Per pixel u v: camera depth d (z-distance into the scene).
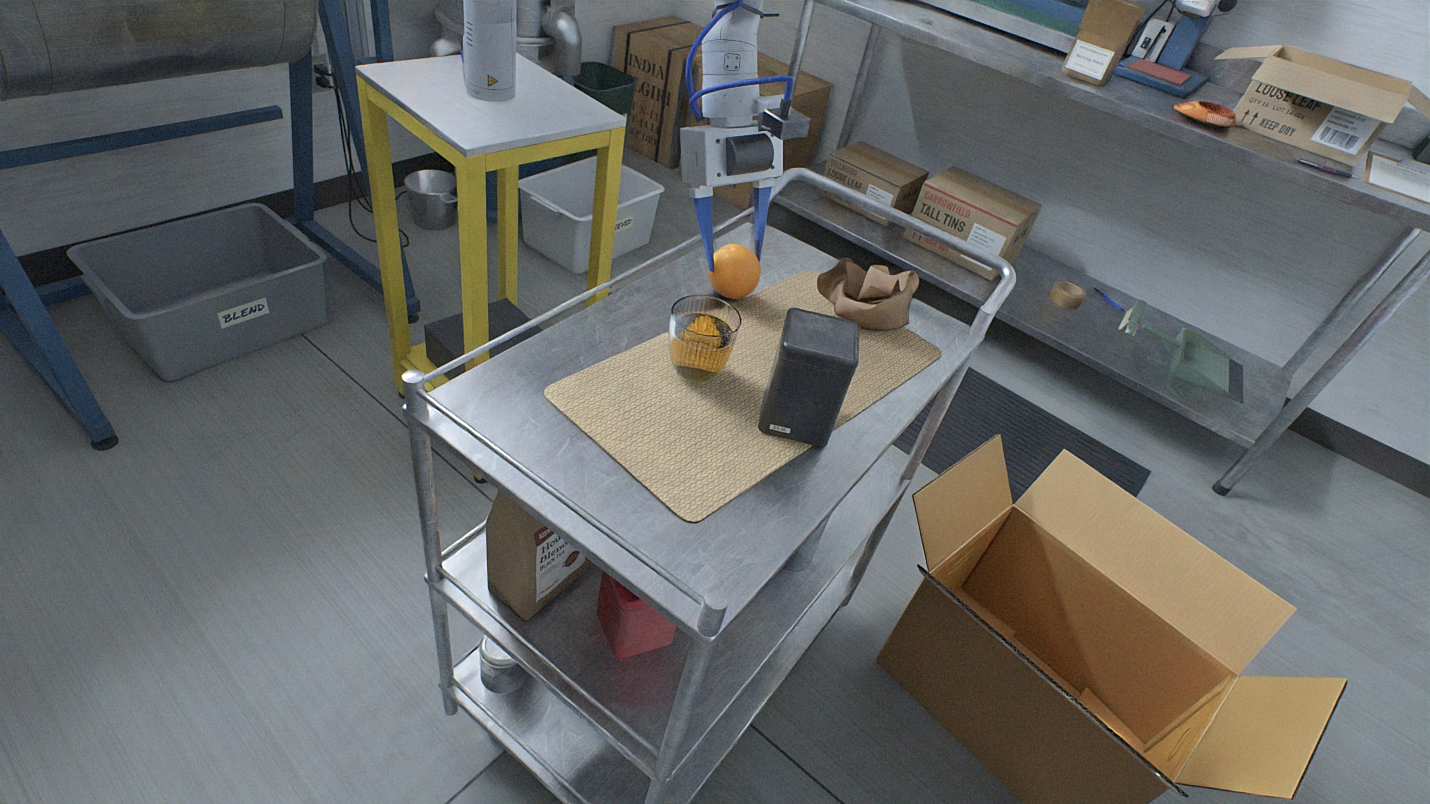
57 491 1.642
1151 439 2.431
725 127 1.001
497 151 1.339
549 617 1.052
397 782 1.325
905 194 2.757
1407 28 2.025
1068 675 1.684
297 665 1.448
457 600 1.048
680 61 3.029
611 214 1.620
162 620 1.469
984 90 2.756
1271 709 1.274
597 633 1.046
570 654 1.016
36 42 1.338
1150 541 1.526
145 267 2.056
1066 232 2.792
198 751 1.310
